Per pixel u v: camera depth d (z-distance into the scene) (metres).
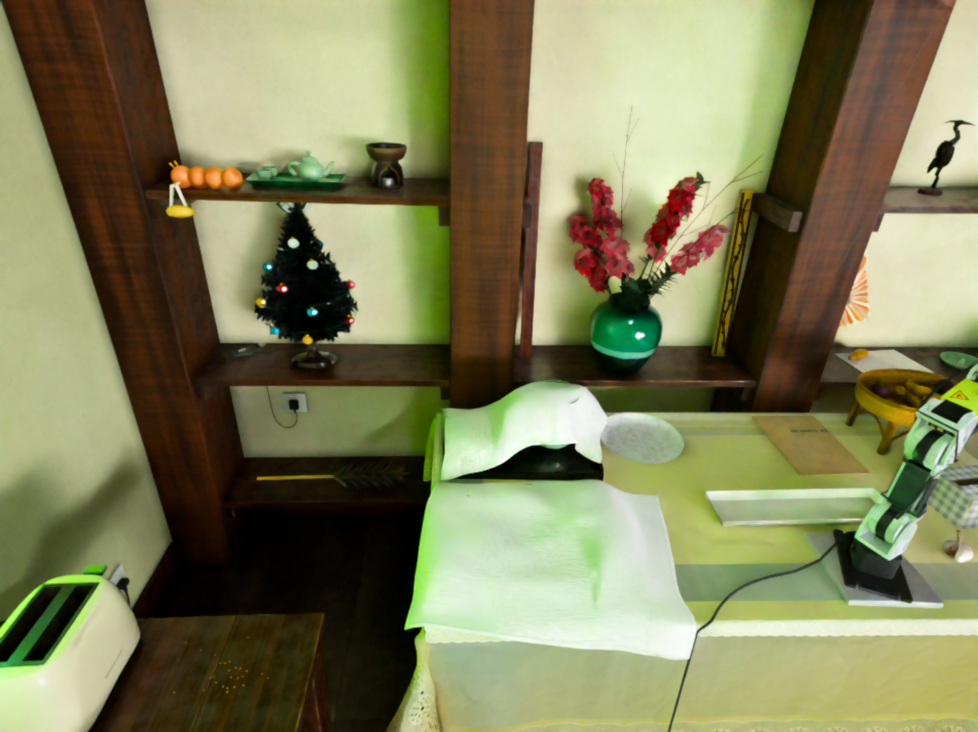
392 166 1.713
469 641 1.228
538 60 1.749
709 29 1.735
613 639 1.226
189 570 2.254
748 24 1.735
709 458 1.753
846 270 1.818
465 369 1.914
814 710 1.429
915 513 1.280
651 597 1.281
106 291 1.729
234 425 2.261
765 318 1.956
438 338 2.164
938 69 1.823
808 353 1.952
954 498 1.539
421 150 1.851
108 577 1.808
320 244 1.858
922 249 2.098
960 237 2.084
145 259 1.690
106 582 1.129
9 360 1.409
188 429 1.968
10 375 1.412
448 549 1.327
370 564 2.302
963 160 1.958
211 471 2.059
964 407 1.212
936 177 1.876
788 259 1.824
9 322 1.409
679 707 1.400
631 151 1.885
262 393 2.236
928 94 1.855
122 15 1.522
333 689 1.864
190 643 1.214
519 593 1.271
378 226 1.957
